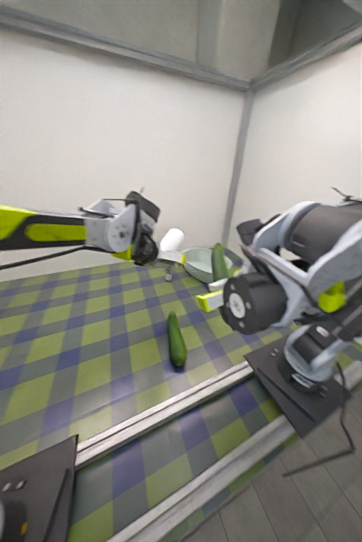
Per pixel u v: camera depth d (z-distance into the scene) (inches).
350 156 19.26
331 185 21.45
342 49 18.24
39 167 24.09
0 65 18.66
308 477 32.89
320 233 5.47
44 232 6.12
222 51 29.88
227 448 13.24
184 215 37.26
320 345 12.87
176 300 27.33
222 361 19.12
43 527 9.06
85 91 22.13
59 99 21.60
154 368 18.17
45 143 23.11
